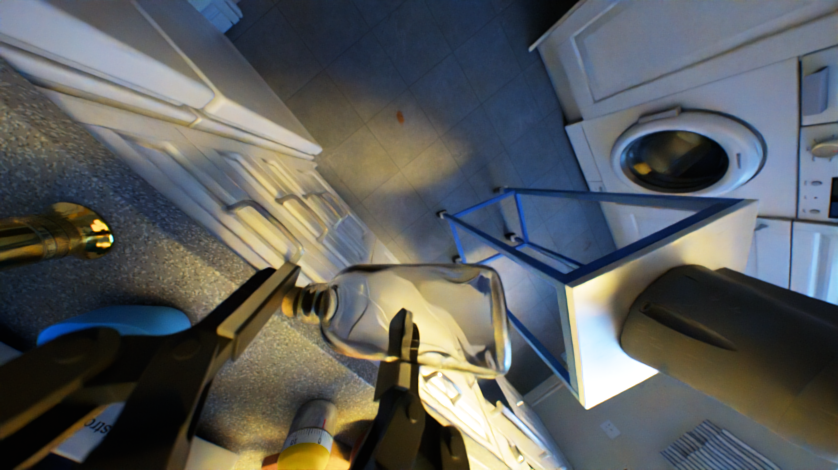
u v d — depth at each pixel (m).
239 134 0.472
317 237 0.465
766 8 0.458
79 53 0.201
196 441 0.235
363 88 0.949
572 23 0.794
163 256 0.194
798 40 0.450
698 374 0.287
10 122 0.150
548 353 0.535
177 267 0.198
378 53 0.921
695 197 0.414
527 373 1.697
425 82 0.985
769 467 0.888
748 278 0.336
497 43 0.990
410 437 0.061
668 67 0.660
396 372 0.075
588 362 0.378
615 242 1.459
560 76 1.028
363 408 0.290
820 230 0.599
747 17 0.486
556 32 0.860
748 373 0.245
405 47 0.932
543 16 0.991
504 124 1.103
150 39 0.279
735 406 0.265
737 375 0.253
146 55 0.247
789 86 0.504
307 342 0.245
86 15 0.200
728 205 0.358
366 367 0.299
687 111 0.701
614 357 0.388
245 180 0.379
